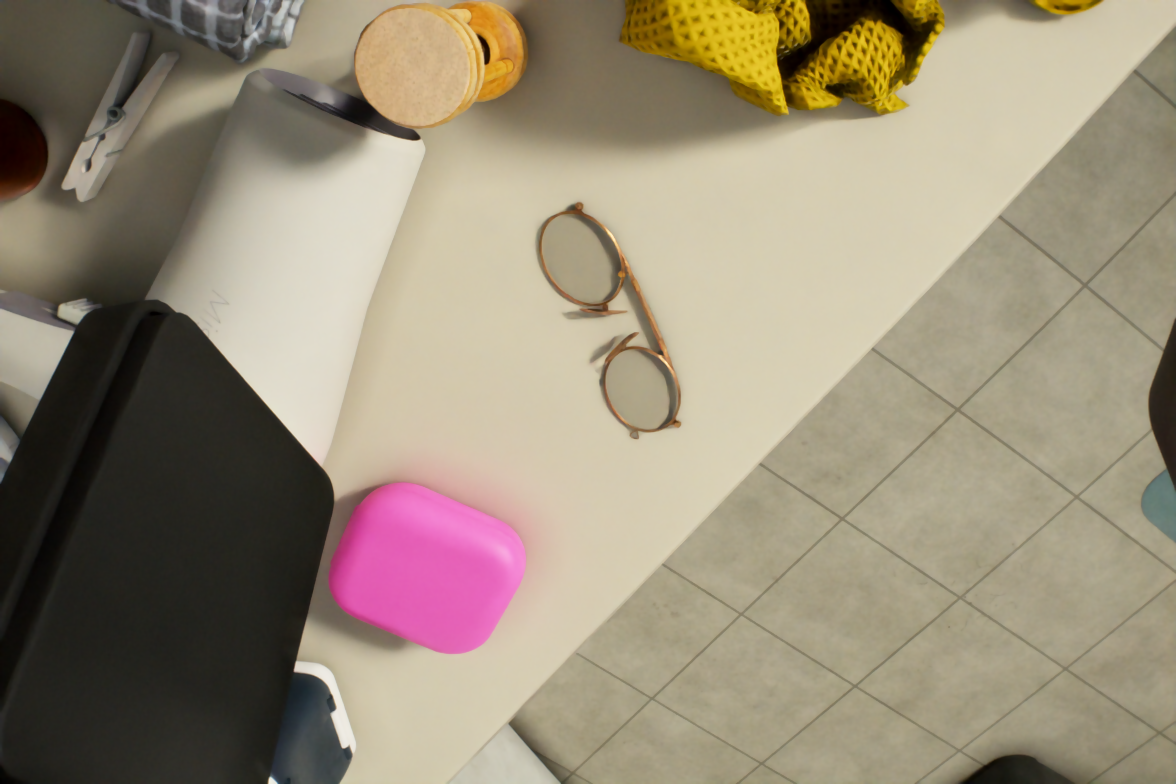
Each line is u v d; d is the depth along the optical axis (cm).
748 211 34.0
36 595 5.7
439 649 41.1
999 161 32.4
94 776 5.8
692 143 33.2
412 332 37.4
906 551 136.0
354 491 41.0
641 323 36.3
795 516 135.4
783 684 148.7
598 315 36.3
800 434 129.7
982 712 147.5
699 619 145.0
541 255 35.4
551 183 34.3
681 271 35.2
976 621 140.1
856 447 129.7
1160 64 104.7
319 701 43.3
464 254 35.8
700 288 35.5
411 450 39.8
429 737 46.9
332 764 44.2
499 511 40.7
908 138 32.4
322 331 31.4
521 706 45.7
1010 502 131.0
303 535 8.7
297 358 31.3
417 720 46.5
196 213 30.1
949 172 32.7
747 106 32.5
